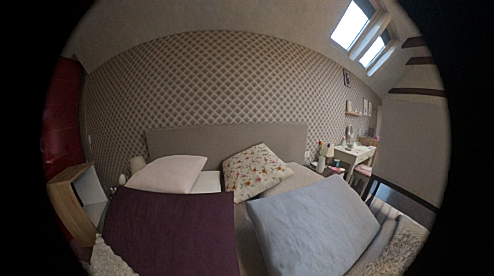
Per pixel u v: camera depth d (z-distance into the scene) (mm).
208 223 269
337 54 931
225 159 966
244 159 779
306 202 356
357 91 1290
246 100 953
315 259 169
